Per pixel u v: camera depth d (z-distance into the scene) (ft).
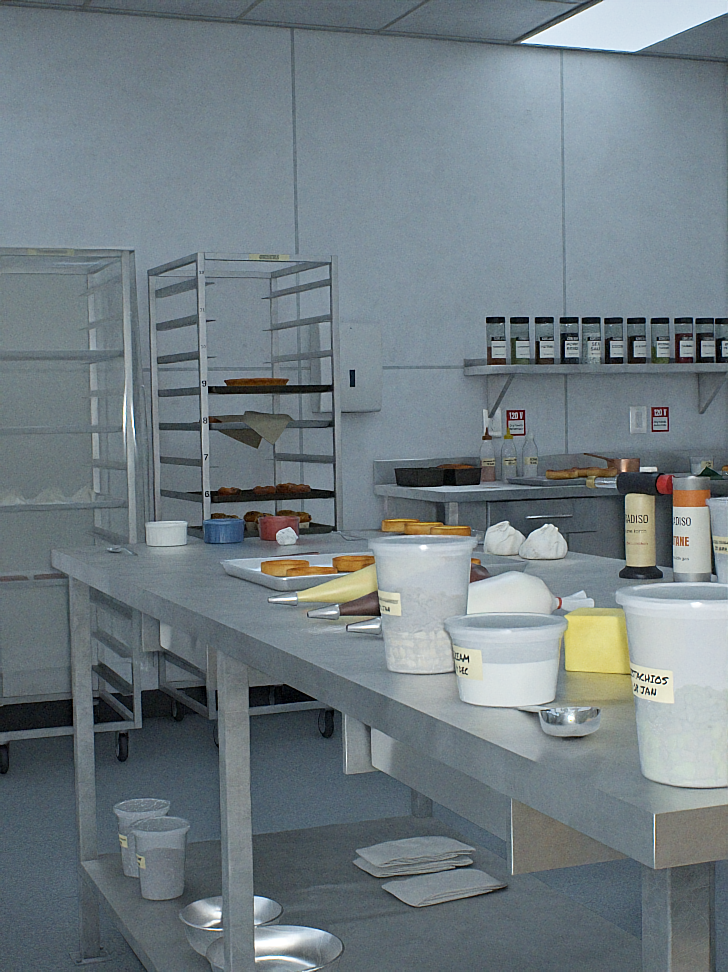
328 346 19.630
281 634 6.375
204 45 19.263
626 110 21.584
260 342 19.694
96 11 18.739
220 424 17.137
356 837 11.192
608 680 5.161
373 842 11.054
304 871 10.390
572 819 3.826
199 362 17.014
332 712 17.909
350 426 20.205
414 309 20.484
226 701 7.128
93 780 10.729
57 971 10.568
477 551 9.891
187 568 9.168
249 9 18.804
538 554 9.228
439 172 20.542
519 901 9.671
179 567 9.237
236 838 7.173
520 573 6.436
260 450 19.751
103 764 16.805
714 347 22.290
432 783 5.695
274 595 7.735
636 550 8.168
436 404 20.660
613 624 5.270
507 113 20.887
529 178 21.052
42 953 10.928
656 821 3.471
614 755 4.054
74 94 18.679
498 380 20.586
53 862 13.152
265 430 17.282
